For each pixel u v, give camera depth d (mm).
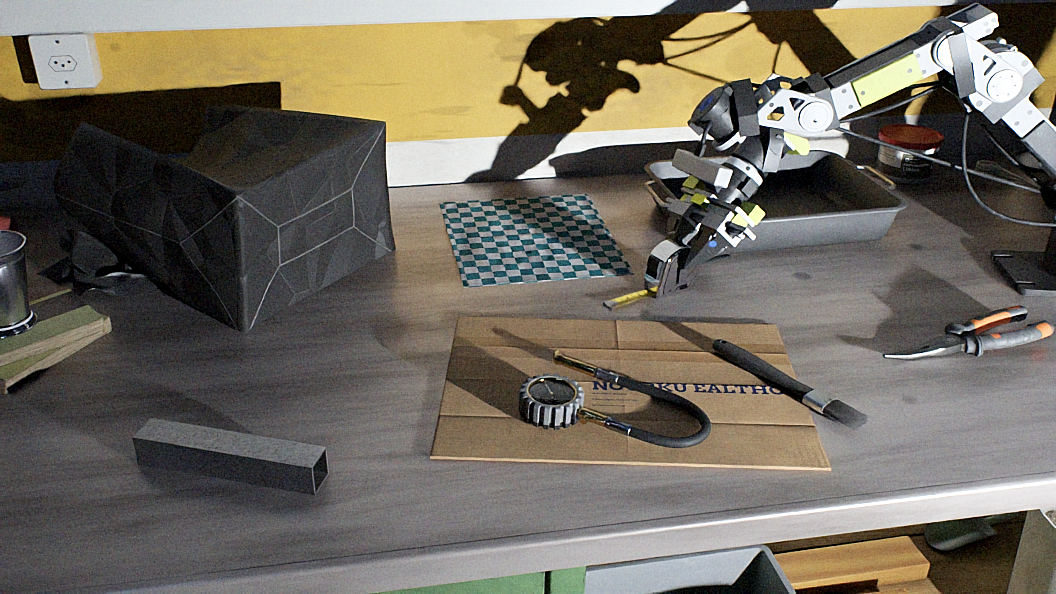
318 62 1552
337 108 1593
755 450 1011
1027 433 1048
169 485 961
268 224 1201
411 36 1558
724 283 1356
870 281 1365
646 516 926
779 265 1408
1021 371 1159
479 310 1282
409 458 1002
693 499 948
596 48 1623
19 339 1143
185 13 1443
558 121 1673
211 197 1150
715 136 1295
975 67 1209
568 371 1144
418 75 1591
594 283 1354
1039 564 1515
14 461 993
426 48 1572
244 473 959
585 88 1653
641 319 1264
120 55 1492
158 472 979
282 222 1223
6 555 873
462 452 1005
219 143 1433
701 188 1348
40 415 1065
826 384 1131
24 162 1544
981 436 1043
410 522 916
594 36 1613
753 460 996
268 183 1167
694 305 1299
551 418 1034
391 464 993
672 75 1670
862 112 1771
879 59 1251
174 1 1432
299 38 1528
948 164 1339
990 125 1833
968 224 1544
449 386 1114
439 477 975
